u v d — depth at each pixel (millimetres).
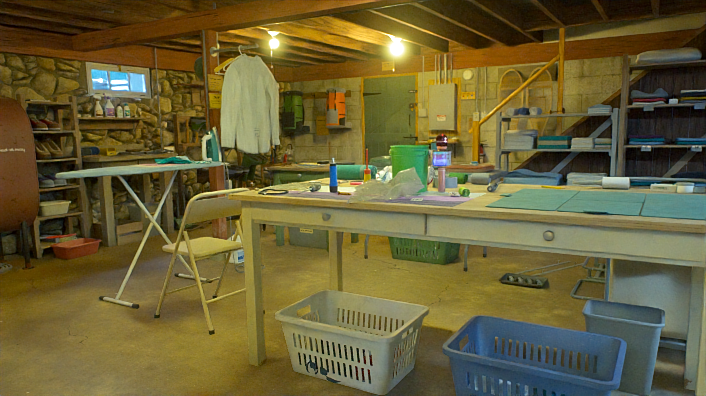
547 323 2913
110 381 2337
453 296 3410
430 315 3074
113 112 5476
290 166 4925
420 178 2231
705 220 1492
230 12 4088
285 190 2392
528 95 6424
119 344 2745
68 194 5158
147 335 2860
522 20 5367
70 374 2414
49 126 4788
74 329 2970
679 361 2418
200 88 6574
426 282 3730
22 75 4820
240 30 5293
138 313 3211
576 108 6164
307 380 2309
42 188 4747
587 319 2173
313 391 2211
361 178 2841
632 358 2109
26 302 3468
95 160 4930
